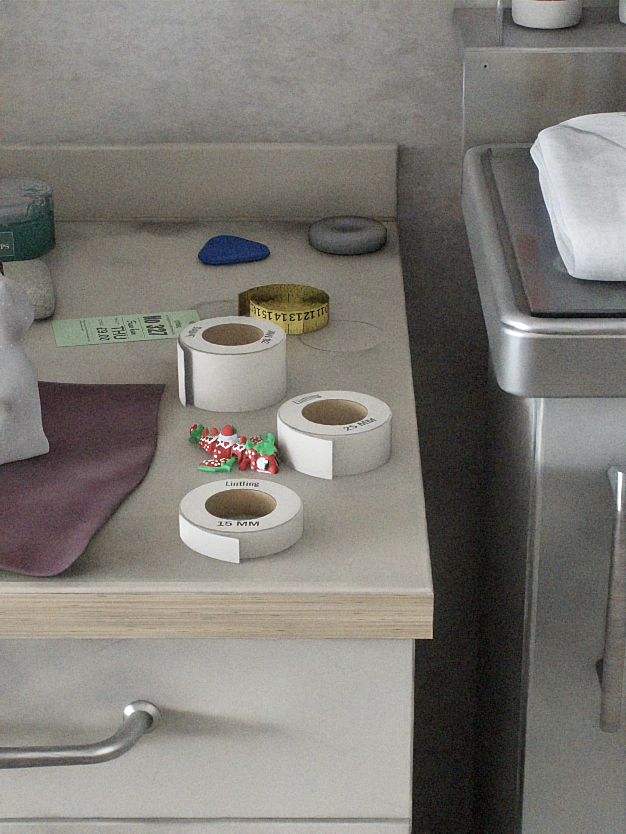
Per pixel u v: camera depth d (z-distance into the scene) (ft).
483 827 4.864
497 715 4.444
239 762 3.468
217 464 3.594
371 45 4.852
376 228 4.769
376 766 3.468
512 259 3.747
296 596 3.170
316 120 4.931
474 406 5.249
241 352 3.797
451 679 5.599
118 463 3.596
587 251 3.511
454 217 5.032
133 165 4.923
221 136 4.951
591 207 3.617
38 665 3.390
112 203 4.965
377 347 4.160
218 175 4.932
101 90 4.906
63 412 3.837
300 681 3.398
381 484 3.534
